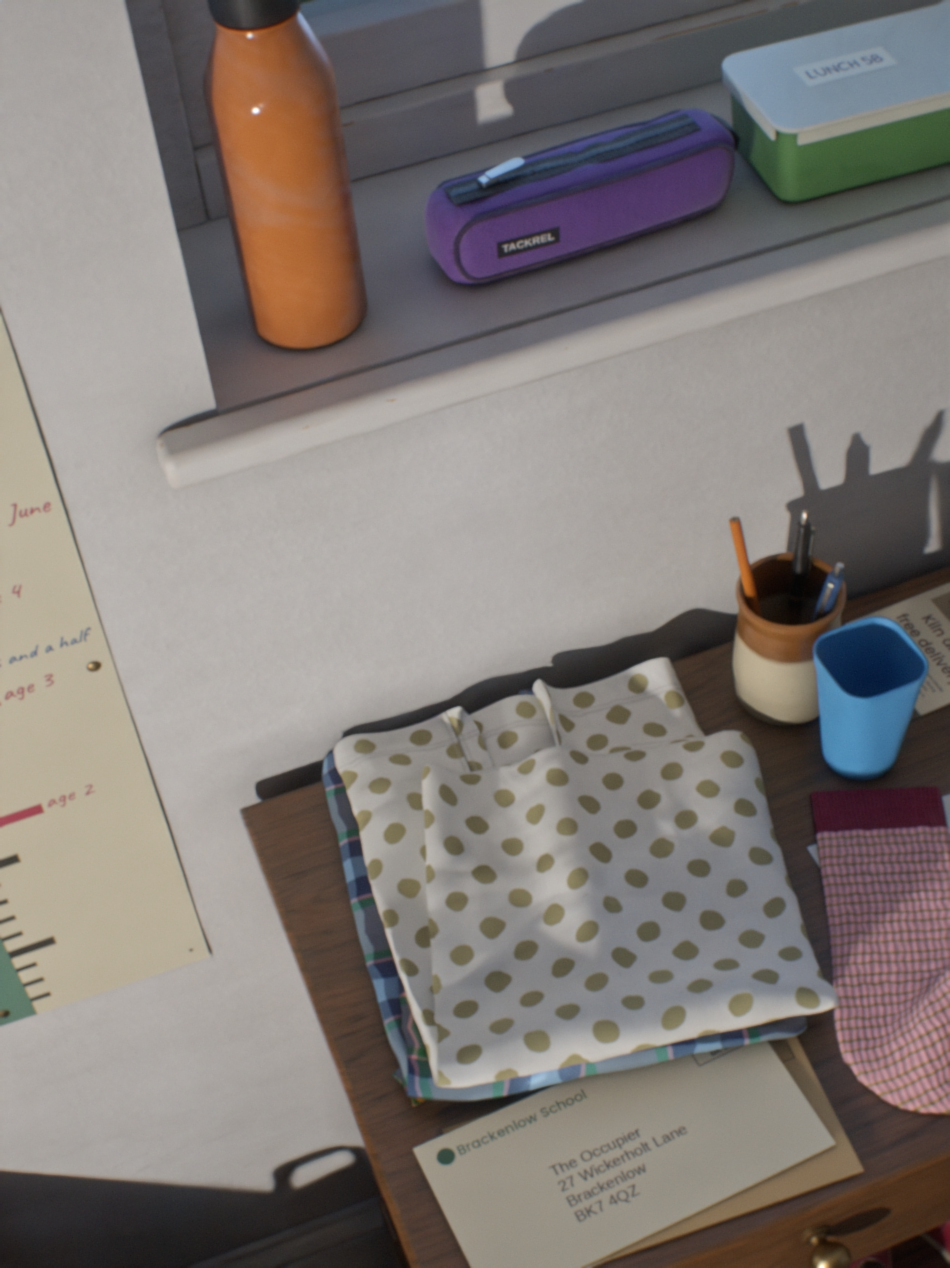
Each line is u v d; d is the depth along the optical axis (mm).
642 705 1304
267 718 1264
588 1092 1107
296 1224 1758
